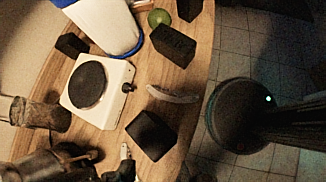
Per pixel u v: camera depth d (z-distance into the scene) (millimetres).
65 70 411
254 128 511
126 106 283
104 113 237
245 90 665
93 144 264
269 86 774
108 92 256
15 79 300
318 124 155
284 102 661
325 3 682
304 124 204
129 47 295
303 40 736
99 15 193
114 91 253
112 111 245
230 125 617
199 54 276
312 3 780
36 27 337
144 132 159
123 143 239
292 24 847
